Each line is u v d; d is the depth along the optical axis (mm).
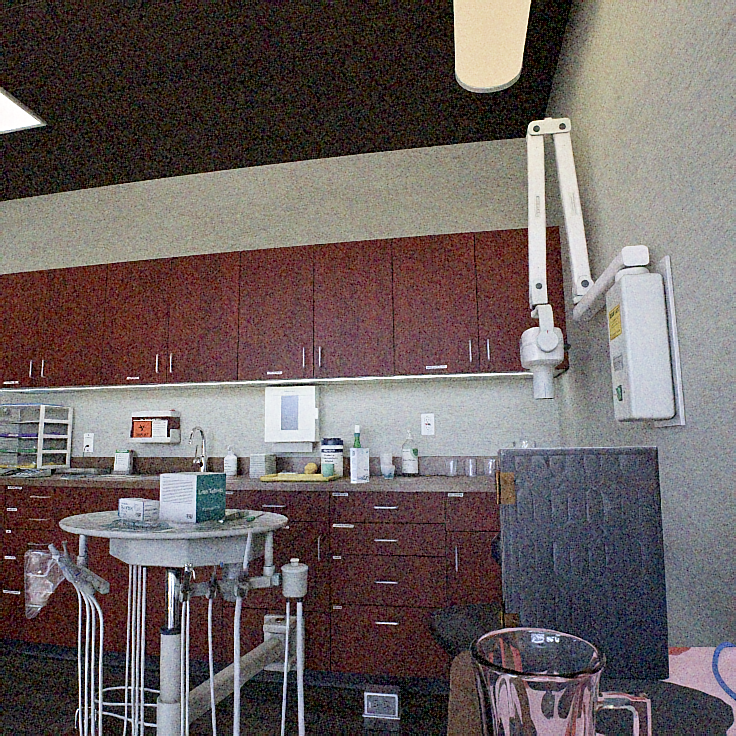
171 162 3143
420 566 2181
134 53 2226
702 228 1034
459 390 2809
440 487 2179
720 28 900
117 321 2879
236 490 2373
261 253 2767
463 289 2542
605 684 433
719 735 344
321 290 2677
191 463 3023
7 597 2524
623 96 1463
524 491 476
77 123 2716
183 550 1498
